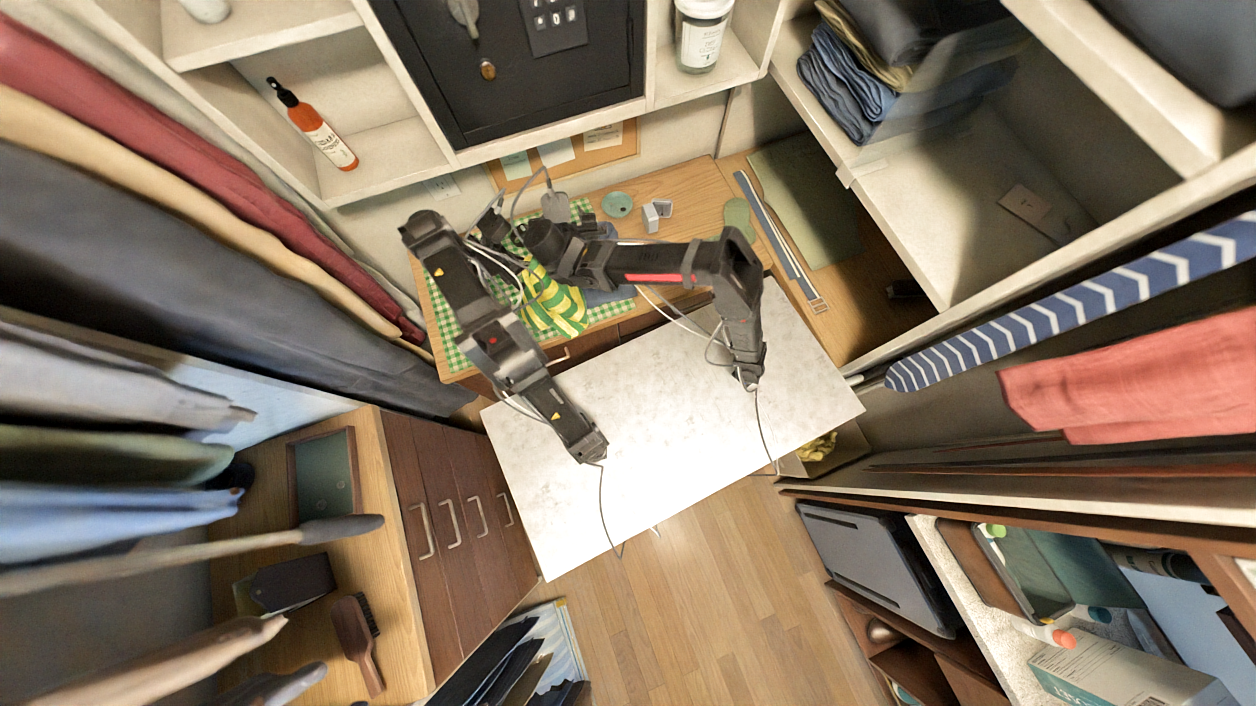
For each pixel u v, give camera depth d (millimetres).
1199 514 401
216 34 446
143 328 498
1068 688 679
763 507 1649
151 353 490
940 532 813
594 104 679
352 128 689
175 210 454
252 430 766
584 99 664
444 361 902
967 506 730
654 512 772
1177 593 715
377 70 624
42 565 334
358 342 696
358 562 756
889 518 1040
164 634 668
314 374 741
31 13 385
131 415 365
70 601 580
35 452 297
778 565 1582
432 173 680
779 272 971
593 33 571
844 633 1508
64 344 309
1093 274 668
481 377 999
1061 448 719
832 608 1534
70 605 579
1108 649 691
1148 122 338
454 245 492
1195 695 567
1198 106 330
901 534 1026
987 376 921
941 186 651
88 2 377
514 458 806
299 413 774
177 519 356
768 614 1529
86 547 323
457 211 944
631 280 559
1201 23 313
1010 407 571
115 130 422
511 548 1335
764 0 662
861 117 649
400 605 733
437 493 1000
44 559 334
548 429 824
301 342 625
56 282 401
